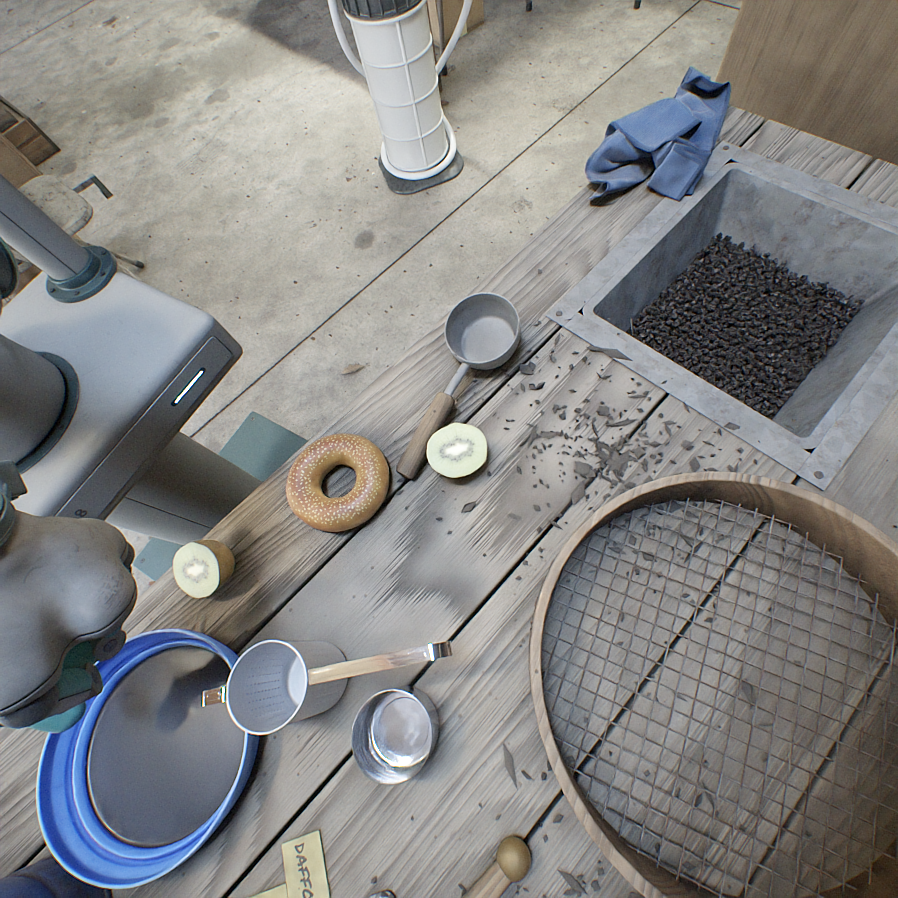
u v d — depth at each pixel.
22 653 0.214
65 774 0.386
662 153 0.546
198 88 2.413
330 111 2.188
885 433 0.428
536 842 0.342
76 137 2.372
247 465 1.139
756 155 0.582
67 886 0.342
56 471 0.469
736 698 0.351
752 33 0.625
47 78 2.655
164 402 0.523
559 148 1.891
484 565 0.426
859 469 0.418
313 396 1.558
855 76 0.585
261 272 1.821
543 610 0.346
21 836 0.385
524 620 0.402
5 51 2.861
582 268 0.548
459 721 0.378
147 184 2.140
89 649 0.292
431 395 0.504
